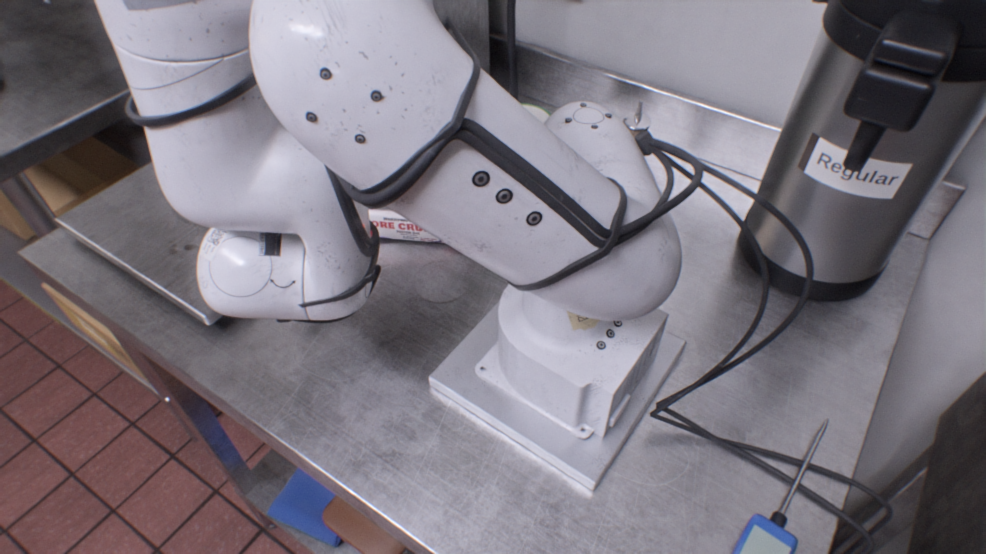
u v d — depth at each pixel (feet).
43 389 5.519
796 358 2.139
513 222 0.979
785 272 2.269
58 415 5.349
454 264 2.436
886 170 1.865
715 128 2.721
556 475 1.866
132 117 1.166
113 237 2.411
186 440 5.191
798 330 2.218
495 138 0.861
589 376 1.747
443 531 1.760
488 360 2.060
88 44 3.696
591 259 1.039
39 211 3.356
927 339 2.886
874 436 3.440
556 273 1.079
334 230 1.351
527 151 0.920
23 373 5.633
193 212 1.303
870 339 2.191
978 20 1.525
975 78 1.630
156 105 1.121
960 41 1.564
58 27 3.829
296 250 1.496
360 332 2.220
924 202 2.017
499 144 0.865
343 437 1.952
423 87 0.817
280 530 4.698
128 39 1.035
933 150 1.810
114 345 4.560
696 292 2.336
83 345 5.827
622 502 1.812
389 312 2.279
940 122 1.737
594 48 2.910
